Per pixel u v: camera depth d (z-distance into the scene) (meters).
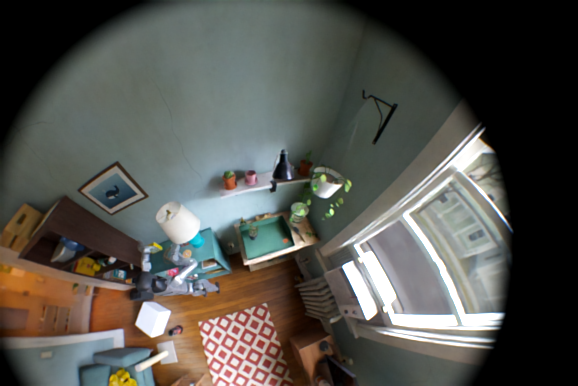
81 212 0.454
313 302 1.202
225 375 1.169
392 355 0.416
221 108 0.397
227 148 0.591
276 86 0.338
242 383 1.109
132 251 0.887
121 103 0.223
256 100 0.391
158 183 0.634
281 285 1.707
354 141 0.469
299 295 1.612
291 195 1.121
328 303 0.992
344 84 0.300
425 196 0.253
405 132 0.214
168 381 1.100
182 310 1.618
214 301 1.666
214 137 0.516
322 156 0.759
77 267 0.655
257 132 0.543
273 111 0.449
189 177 0.682
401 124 0.211
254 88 0.340
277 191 1.025
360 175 0.533
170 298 1.712
